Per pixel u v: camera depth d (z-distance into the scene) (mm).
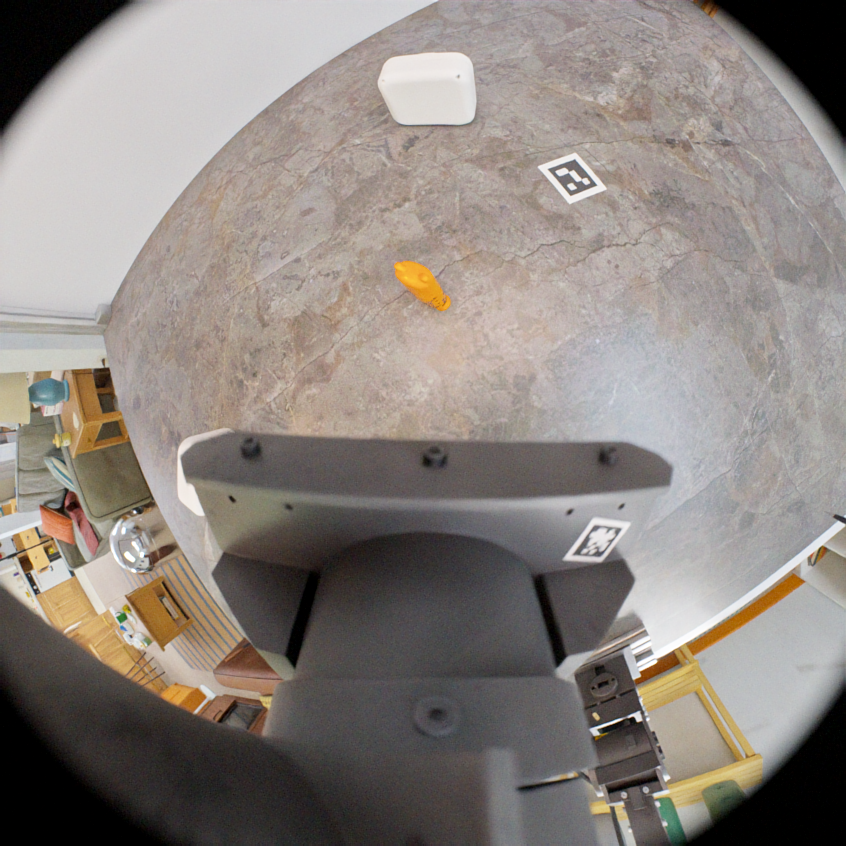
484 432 348
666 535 312
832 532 229
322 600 56
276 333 385
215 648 1901
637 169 255
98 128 190
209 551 484
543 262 308
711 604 300
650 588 324
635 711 211
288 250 367
